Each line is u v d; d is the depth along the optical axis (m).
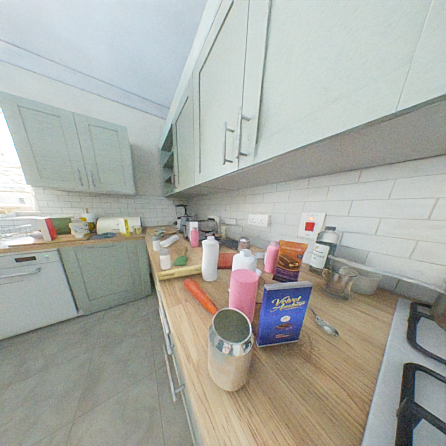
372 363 0.207
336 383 0.182
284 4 0.279
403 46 0.170
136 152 1.410
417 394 0.170
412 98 0.165
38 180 0.906
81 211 1.287
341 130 0.222
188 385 0.182
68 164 0.967
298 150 0.296
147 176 1.516
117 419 0.559
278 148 0.319
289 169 0.436
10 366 0.737
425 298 0.345
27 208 1.231
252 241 0.856
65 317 0.964
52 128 0.890
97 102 1.177
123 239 1.021
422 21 0.158
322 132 0.244
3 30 0.793
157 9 0.700
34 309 0.866
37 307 0.872
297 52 0.269
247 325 0.201
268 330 0.219
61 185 0.968
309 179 0.539
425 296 0.345
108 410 0.583
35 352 0.809
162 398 0.623
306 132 0.266
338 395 0.171
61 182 0.964
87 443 0.502
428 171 0.322
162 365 0.752
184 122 0.817
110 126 1.030
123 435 0.520
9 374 0.702
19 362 0.756
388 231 0.384
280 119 0.314
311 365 0.203
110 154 1.075
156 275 0.464
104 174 1.084
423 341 0.239
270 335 0.223
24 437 0.512
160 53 0.900
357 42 0.201
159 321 1.042
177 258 0.594
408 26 0.165
